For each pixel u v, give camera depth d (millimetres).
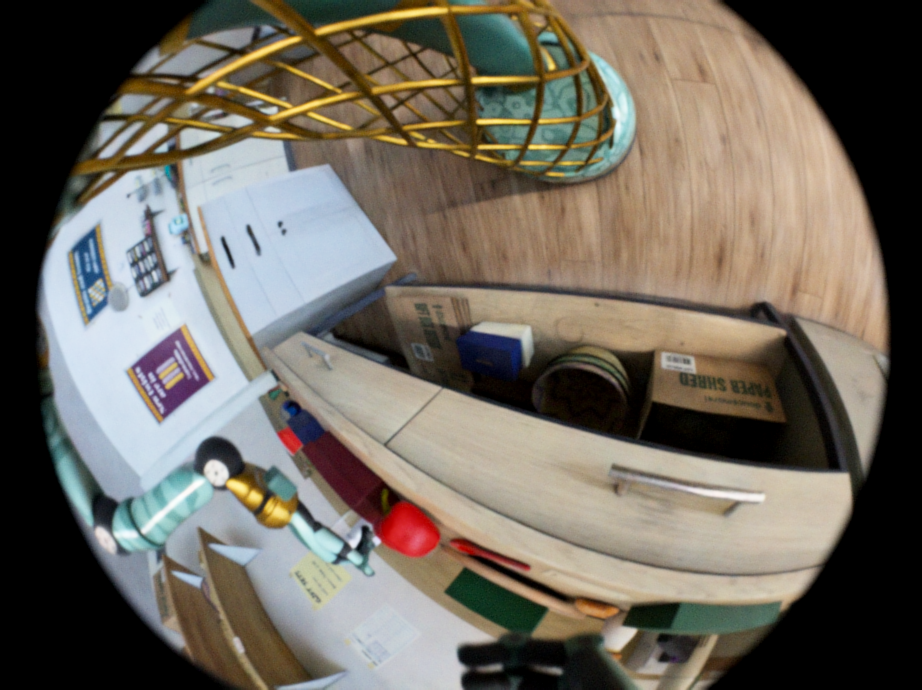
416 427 332
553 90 359
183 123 70
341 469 352
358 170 1045
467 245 950
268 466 1007
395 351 1729
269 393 577
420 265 1155
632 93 352
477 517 199
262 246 830
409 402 379
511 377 690
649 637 189
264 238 842
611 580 116
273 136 142
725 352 400
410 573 565
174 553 382
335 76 748
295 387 458
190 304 1161
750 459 299
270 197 888
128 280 666
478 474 253
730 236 394
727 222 382
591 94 323
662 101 317
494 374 725
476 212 849
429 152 803
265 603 382
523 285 903
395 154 884
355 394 422
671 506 155
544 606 236
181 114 534
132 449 662
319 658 246
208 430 1242
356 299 1378
